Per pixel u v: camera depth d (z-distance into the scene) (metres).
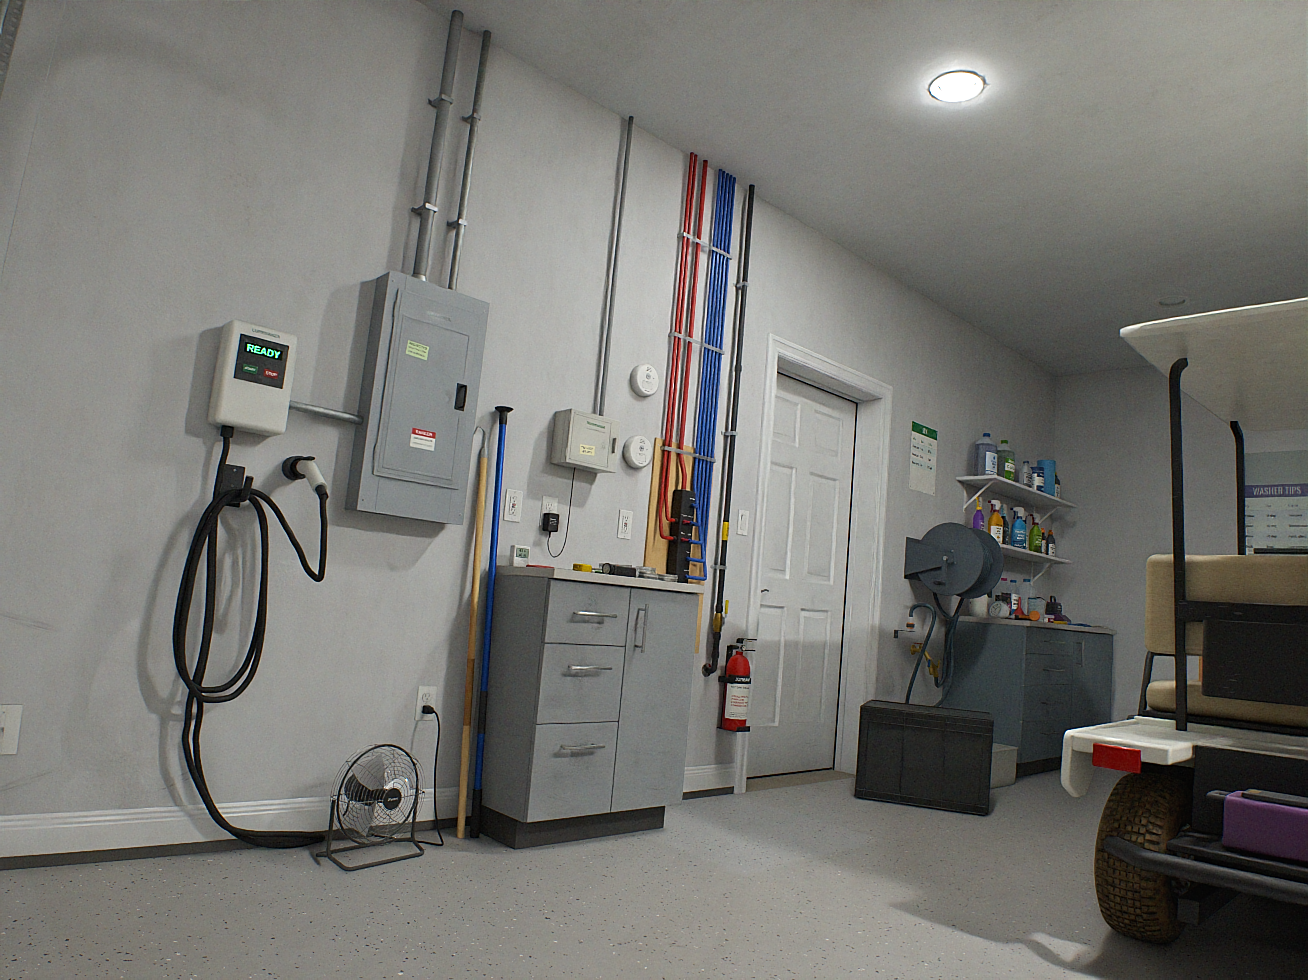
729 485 3.851
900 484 4.933
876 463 4.781
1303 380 2.758
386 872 2.385
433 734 2.883
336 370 2.695
